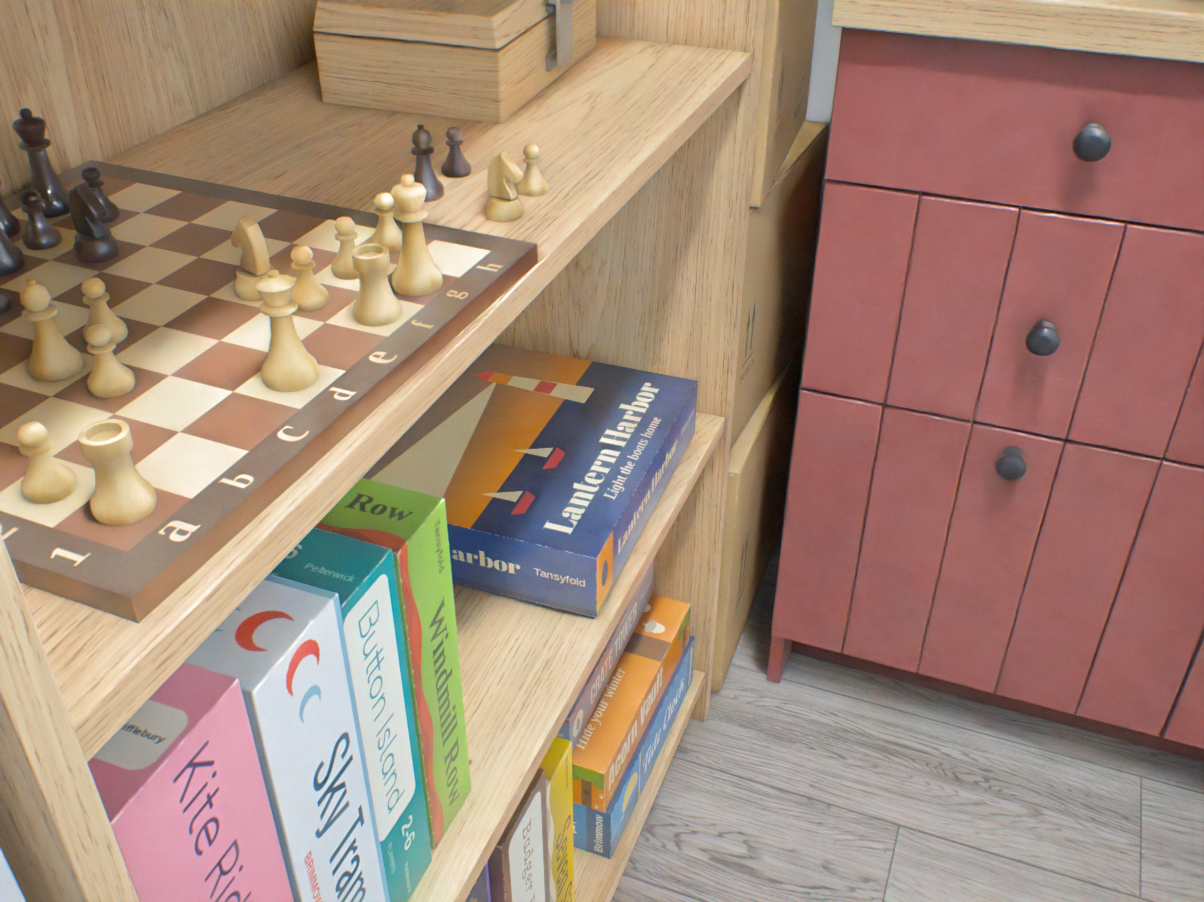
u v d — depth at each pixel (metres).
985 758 1.444
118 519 0.435
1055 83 1.007
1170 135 0.996
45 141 0.662
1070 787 1.407
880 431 1.259
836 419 1.271
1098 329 1.110
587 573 0.935
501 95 0.840
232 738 0.489
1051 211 1.073
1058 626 1.309
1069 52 0.990
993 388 1.182
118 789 0.437
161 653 0.405
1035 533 1.255
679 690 1.366
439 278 0.599
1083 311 1.106
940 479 1.263
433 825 0.765
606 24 1.042
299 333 0.562
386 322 0.567
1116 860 1.322
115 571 0.415
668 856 1.324
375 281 0.559
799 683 1.549
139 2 0.787
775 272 1.359
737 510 1.367
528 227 0.696
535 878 0.965
